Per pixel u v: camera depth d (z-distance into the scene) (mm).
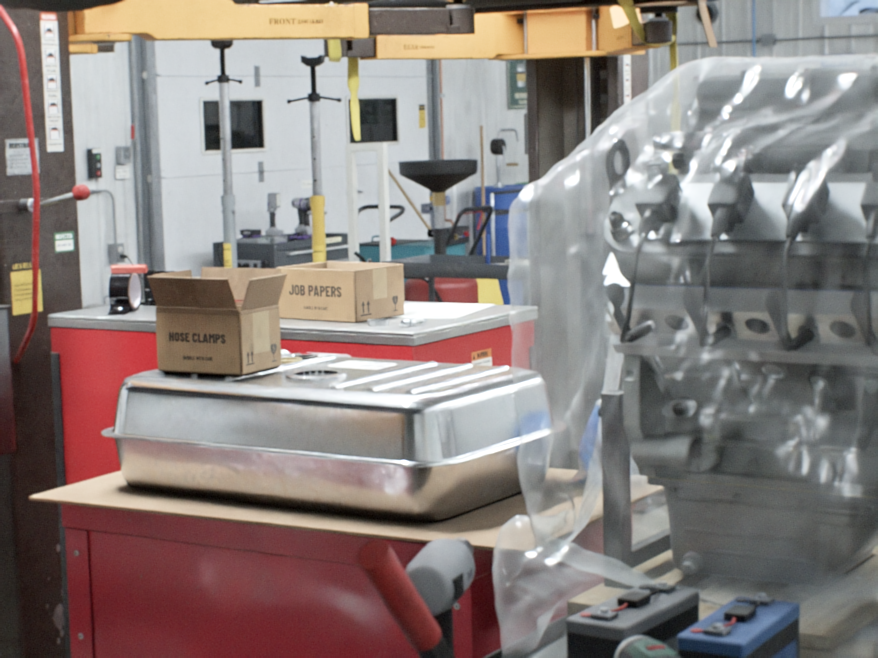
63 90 4659
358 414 2768
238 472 2904
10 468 4567
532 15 7305
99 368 4316
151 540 2952
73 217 4707
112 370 4295
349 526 2745
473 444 2779
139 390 3009
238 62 11507
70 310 4711
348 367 3071
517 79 14563
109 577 3010
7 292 4523
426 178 9743
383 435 2742
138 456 3016
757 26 15641
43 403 4643
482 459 2802
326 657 2791
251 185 11665
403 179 13140
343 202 12525
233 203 8824
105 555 3010
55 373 4384
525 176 14779
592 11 7188
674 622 2121
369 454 2755
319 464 2810
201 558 2901
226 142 8789
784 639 2066
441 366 3052
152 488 3023
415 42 7048
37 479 4636
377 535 2692
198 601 2914
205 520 2880
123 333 4264
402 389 2811
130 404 3017
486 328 4086
